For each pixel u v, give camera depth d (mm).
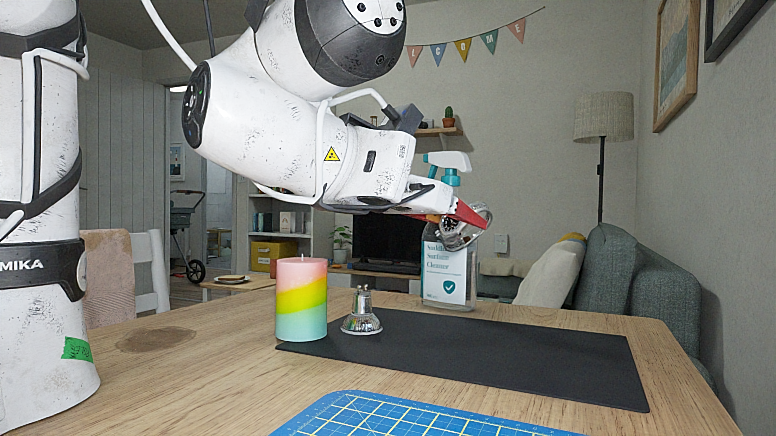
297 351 540
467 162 778
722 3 1025
